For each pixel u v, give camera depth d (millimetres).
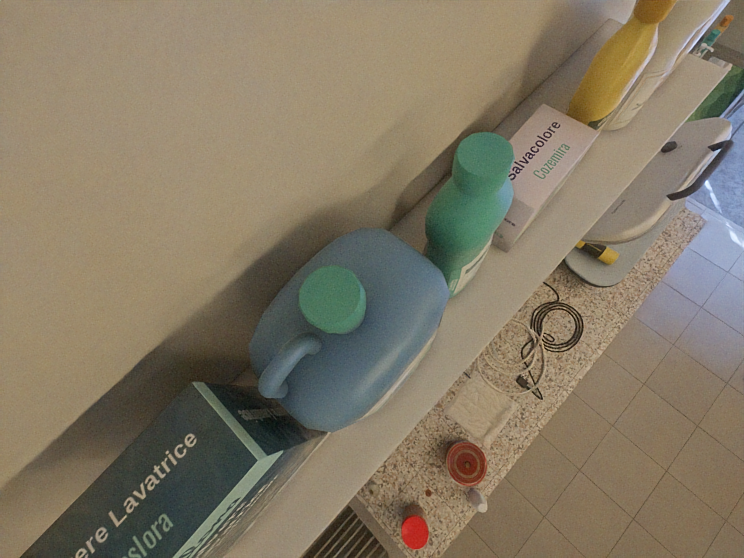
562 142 437
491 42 412
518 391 1277
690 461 1897
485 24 377
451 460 1136
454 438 1245
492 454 1216
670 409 1992
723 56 1712
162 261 267
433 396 471
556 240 530
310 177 331
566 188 559
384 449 454
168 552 229
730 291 2182
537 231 538
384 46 289
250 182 279
